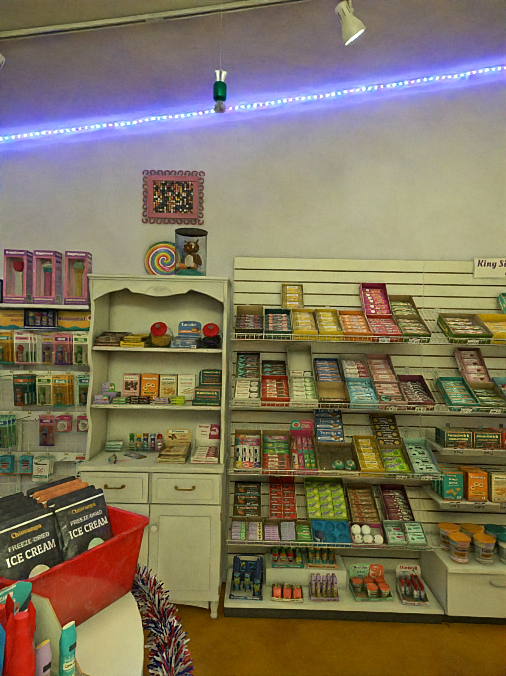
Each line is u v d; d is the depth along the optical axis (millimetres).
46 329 2828
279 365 2832
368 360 2858
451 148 2904
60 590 745
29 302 2820
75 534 861
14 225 2918
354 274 2888
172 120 2913
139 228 2914
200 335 2852
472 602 2484
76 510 886
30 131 2899
